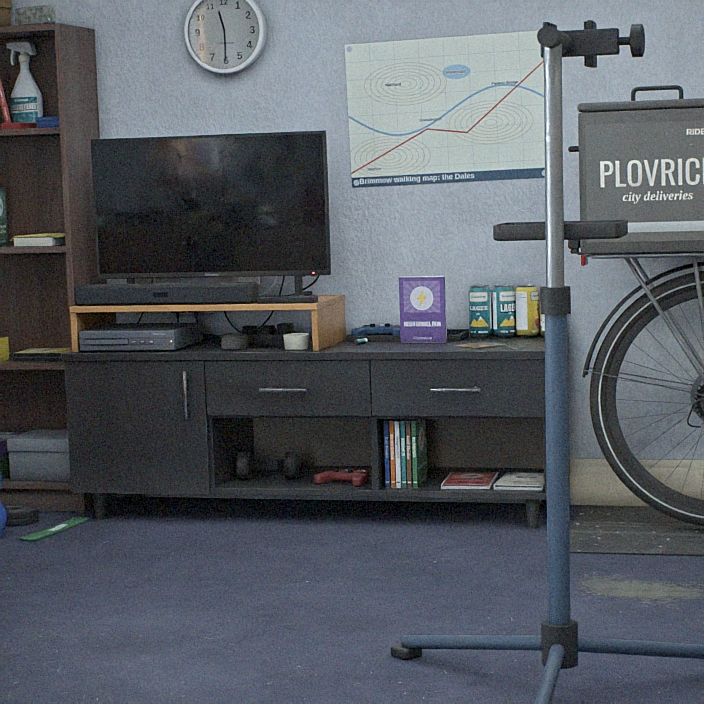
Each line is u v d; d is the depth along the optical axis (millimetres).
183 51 5235
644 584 4105
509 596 4039
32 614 4020
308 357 4805
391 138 5103
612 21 4908
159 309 4922
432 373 4729
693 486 4985
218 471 4979
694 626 3730
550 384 3203
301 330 5240
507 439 5103
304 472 5149
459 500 5176
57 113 5337
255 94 5194
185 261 5085
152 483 4972
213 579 4304
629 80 4914
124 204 5113
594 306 5010
